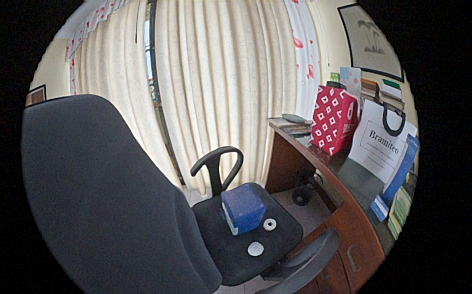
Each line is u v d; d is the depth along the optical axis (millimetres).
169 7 302
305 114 745
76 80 374
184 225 292
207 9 357
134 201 166
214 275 171
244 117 760
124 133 239
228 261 286
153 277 65
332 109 273
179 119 740
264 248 313
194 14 408
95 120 133
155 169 331
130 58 478
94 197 87
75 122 78
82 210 51
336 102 243
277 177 925
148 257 94
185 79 689
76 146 75
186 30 438
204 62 641
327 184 787
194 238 275
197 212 509
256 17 384
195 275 131
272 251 292
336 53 366
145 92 688
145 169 273
